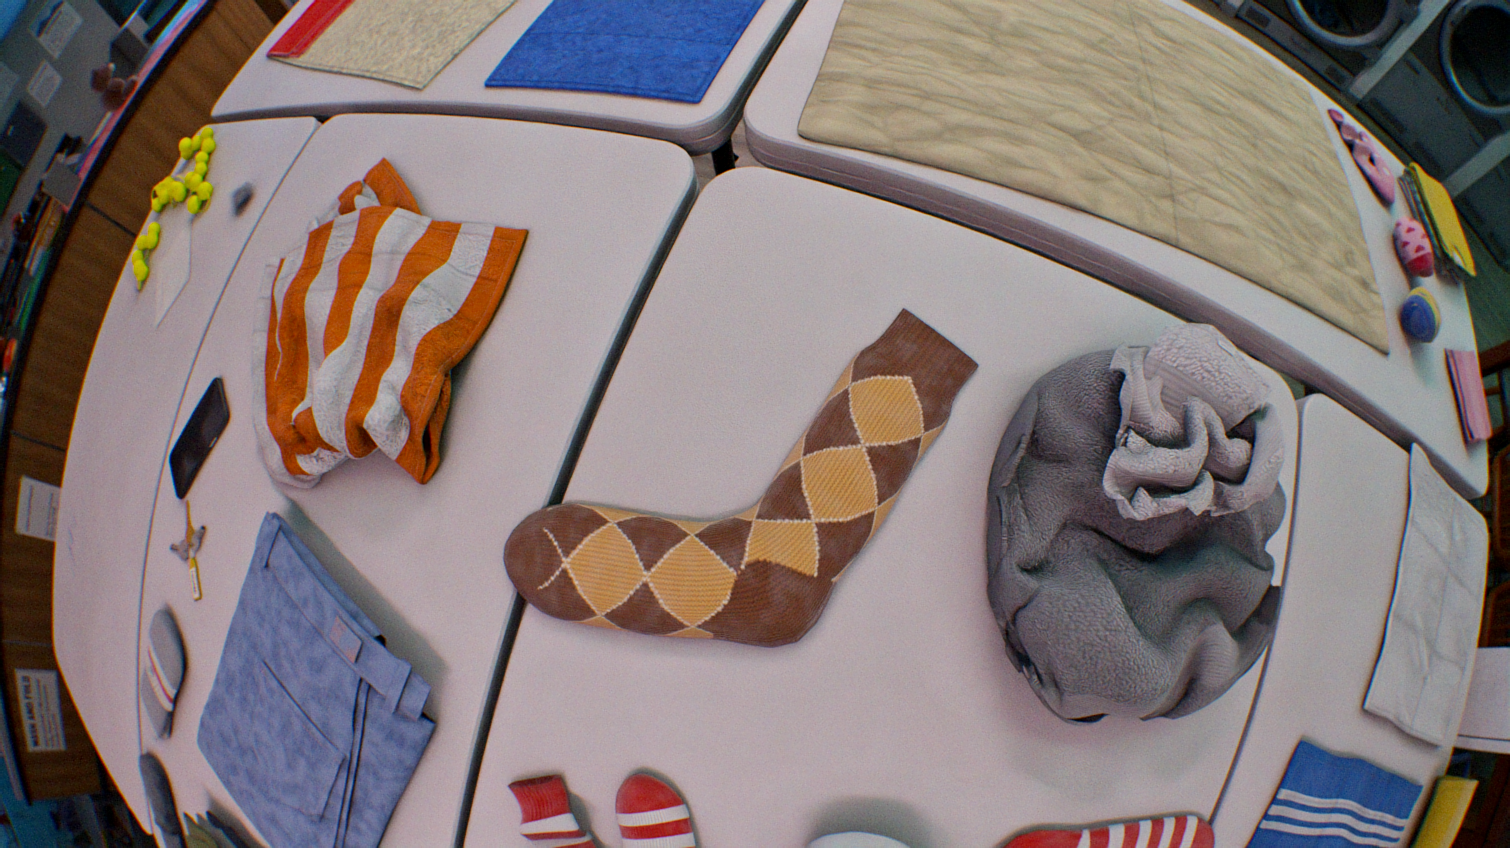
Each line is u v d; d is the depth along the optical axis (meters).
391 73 0.498
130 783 0.272
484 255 0.420
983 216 0.457
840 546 0.368
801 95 0.463
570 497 0.383
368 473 0.387
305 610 0.325
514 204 0.441
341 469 0.388
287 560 0.335
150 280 0.459
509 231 0.425
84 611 0.332
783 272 0.419
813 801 0.334
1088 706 0.305
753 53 0.478
